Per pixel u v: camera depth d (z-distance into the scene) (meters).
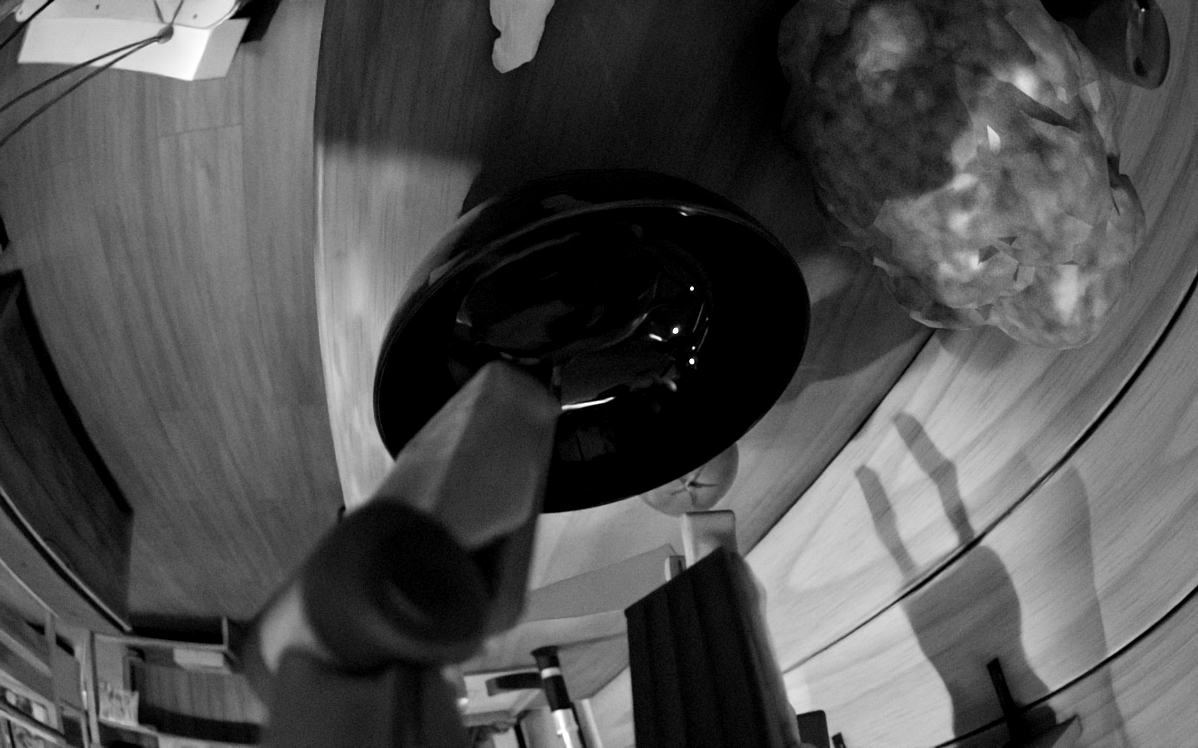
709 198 0.150
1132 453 0.206
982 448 0.322
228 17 0.483
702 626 0.091
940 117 0.108
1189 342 0.161
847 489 0.451
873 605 0.414
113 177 0.715
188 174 0.801
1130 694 0.166
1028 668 0.259
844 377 0.375
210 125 0.752
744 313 0.228
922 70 0.109
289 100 0.788
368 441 0.294
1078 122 0.086
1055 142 0.089
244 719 2.259
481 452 0.064
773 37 0.179
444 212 0.207
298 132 0.842
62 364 0.942
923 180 0.120
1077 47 0.086
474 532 0.052
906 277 0.165
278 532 1.757
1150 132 0.157
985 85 0.099
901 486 0.394
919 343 0.372
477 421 0.068
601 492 0.255
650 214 0.206
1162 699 0.135
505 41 0.157
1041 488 0.273
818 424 0.416
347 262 0.209
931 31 0.104
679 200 0.142
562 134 0.195
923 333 0.364
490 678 0.723
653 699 0.085
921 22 0.105
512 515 0.058
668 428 0.260
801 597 0.503
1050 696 0.237
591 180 0.147
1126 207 0.091
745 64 0.187
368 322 0.235
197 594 1.976
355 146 0.174
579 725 1.152
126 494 1.374
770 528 0.557
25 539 0.698
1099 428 0.231
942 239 0.128
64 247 0.747
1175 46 0.099
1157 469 0.186
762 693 0.072
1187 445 0.163
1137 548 0.194
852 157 0.133
